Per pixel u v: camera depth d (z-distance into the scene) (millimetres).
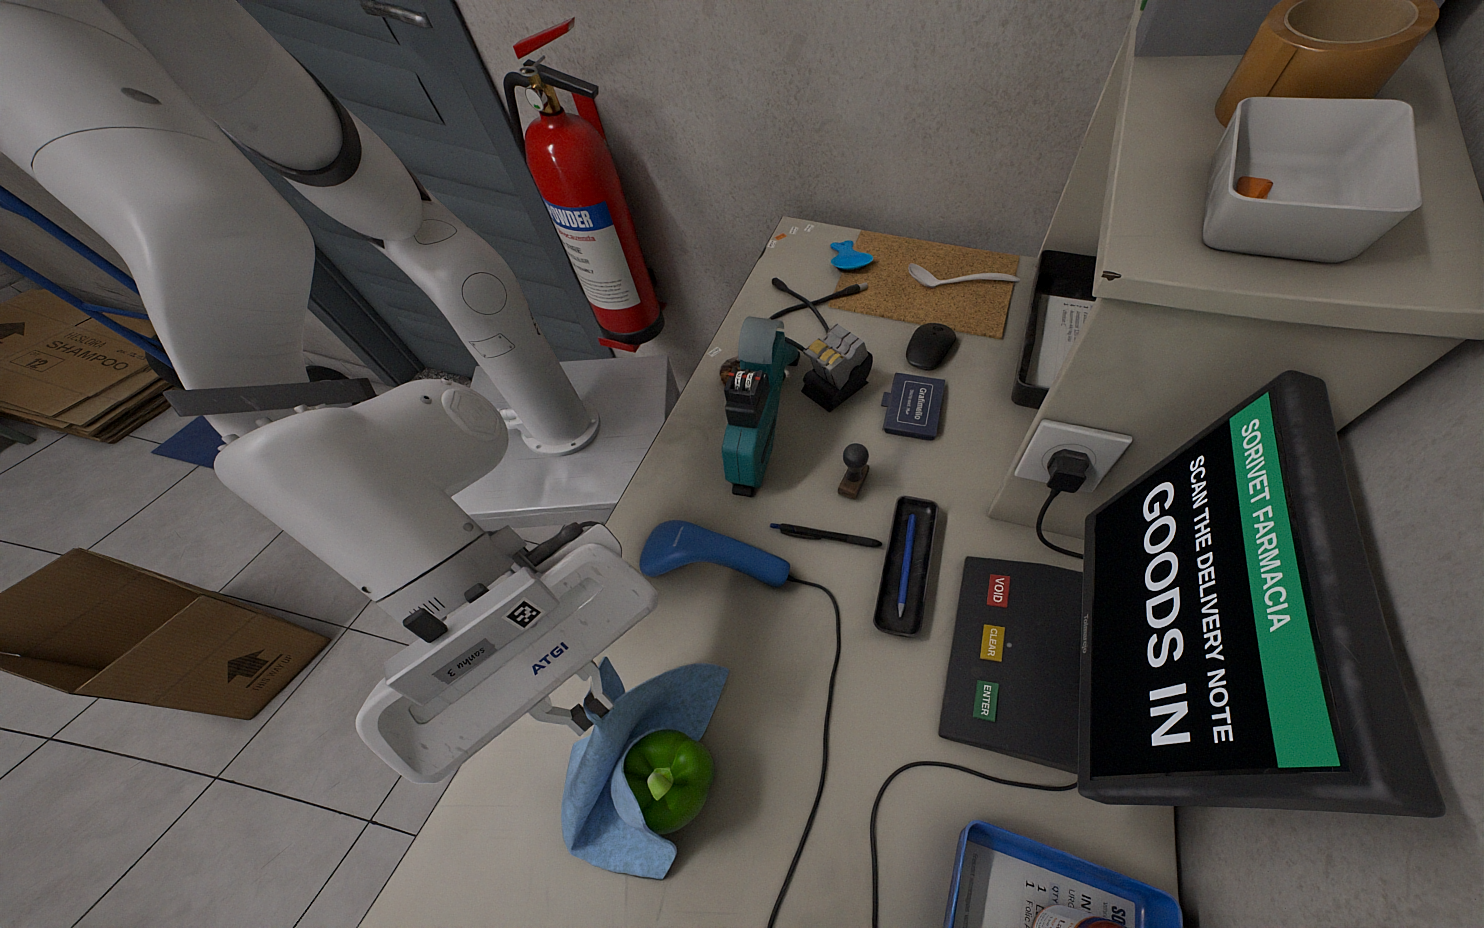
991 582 606
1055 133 818
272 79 466
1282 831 412
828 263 927
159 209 316
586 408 898
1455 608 340
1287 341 399
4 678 1523
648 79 917
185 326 344
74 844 1339
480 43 960
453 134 1234
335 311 1768
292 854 1309
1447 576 349
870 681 577
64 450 1872
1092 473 548
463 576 344
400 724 351
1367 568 311
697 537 590
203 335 352
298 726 1445
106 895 1291
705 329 1338
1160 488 462
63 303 2065
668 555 592
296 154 494
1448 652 337
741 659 589
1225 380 435
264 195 344
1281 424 368
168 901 1279
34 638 1332
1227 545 373
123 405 1883
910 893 485
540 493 828
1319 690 288
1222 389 442
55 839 1346
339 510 309
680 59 880
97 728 1457
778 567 605
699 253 1159
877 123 868
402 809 1346
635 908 481
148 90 321
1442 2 488
